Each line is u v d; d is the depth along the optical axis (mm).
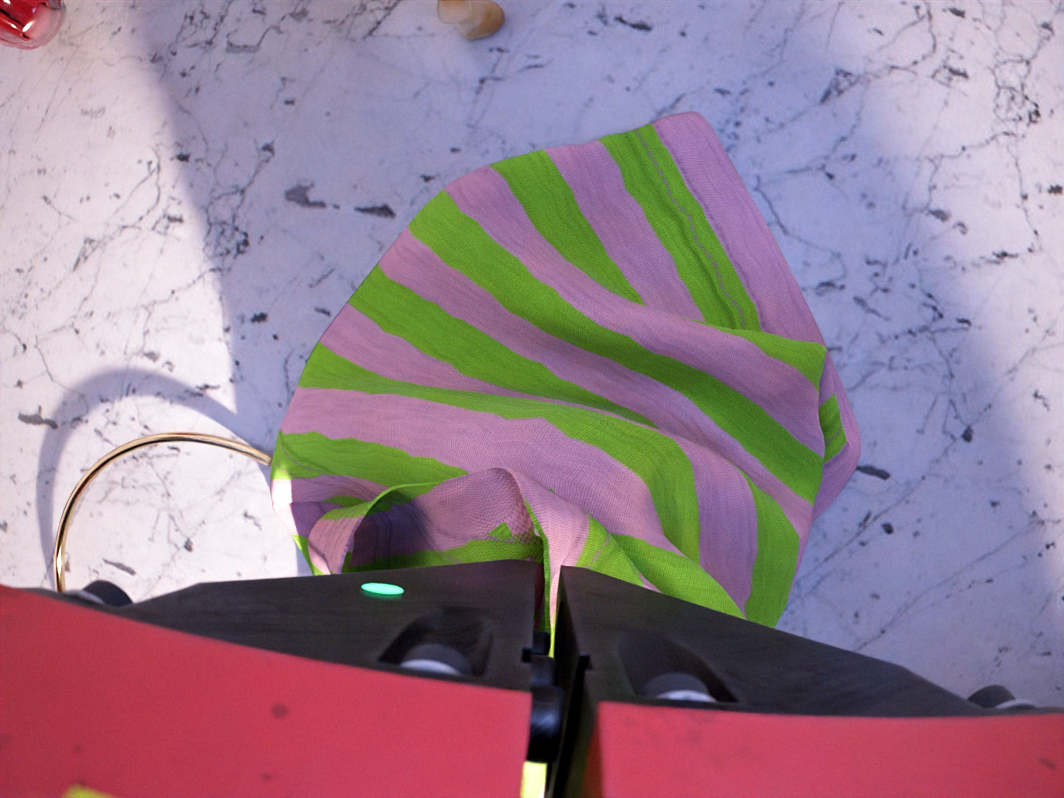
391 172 173
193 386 186
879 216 158
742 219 161
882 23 152
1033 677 163
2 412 198
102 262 187
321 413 156
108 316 188
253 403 184
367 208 174
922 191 156
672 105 162
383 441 144
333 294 178
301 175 176
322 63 172
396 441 141
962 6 148
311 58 172
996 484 160
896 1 151
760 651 56
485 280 158
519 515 116
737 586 153
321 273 178
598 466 119
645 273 164
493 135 168
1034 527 159
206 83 177
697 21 159
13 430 197
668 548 119
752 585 151
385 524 167
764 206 162
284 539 187
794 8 155
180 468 189
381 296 173
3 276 193
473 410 135
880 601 167
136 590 196
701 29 159
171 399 188
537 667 59
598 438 122
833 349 163
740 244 162
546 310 151
